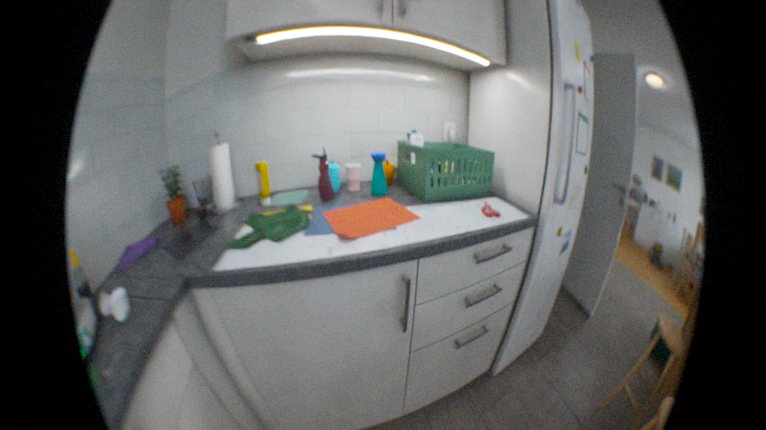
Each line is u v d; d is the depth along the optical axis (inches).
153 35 11.05
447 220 23.95
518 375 37.43
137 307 6.75
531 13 19.24
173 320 9.90
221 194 25.47
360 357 22.34
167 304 8.95
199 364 12.10
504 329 34.31
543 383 32.94
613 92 28.52
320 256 17.19
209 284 13.37
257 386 19.30
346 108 34.96
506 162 32.46
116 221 9.09
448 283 22.99
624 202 30.40
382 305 20.76
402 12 20.62
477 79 36.52
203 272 13.38
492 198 32.06
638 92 34.90
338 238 20.06
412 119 39.37
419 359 26.17
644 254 59.33
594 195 44.67
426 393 30.81
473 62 31.99
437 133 42.02
